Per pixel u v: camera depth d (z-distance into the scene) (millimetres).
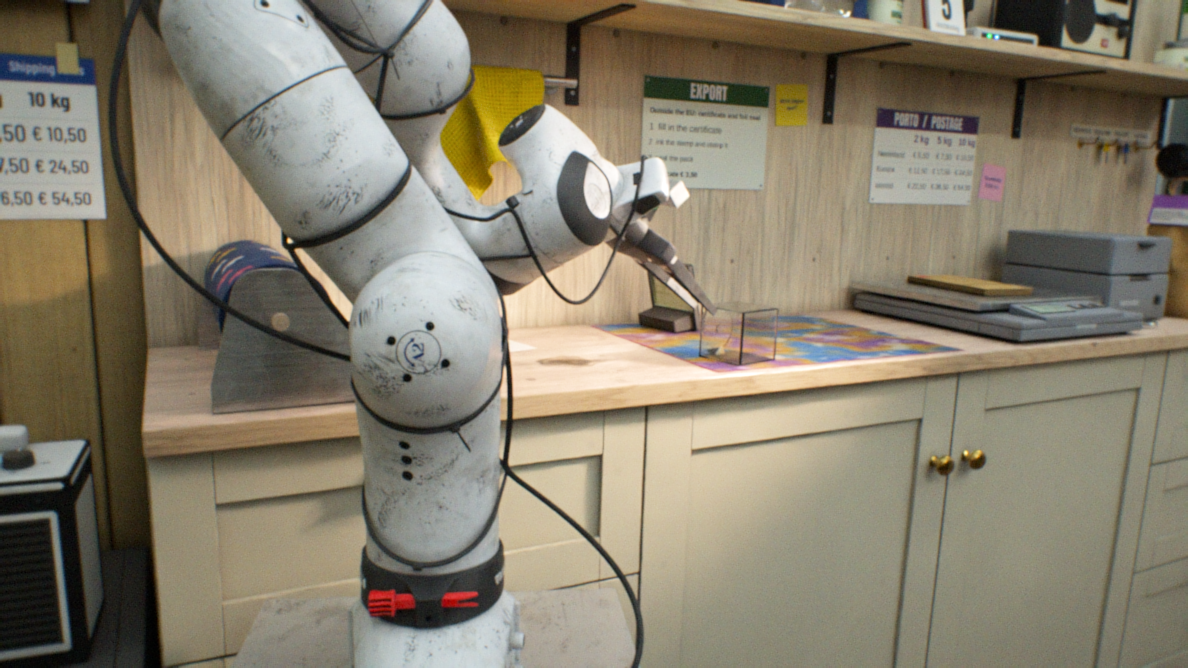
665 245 1064
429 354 560
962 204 1869
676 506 1156
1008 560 1525
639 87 1469
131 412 1224
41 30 1093
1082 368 1509
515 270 948
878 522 1353
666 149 1511
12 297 1132
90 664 950
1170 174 2049
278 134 592
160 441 833
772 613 1285
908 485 1369
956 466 1402
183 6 579
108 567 1184
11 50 1083
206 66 585
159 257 1184
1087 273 1714
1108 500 1635
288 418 884
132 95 1134
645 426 1116
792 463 1248
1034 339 1424
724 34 1452
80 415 1194
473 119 1265
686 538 1184
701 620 1224
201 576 892
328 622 862
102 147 1149
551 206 898
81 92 1124
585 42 1409
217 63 582
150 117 1148
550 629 862
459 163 1267
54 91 1111
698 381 1111
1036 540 1552
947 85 1789
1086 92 1992
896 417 1317
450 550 668
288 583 944
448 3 1257
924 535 1397
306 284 898
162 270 1188
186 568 884
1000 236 1946
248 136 596
